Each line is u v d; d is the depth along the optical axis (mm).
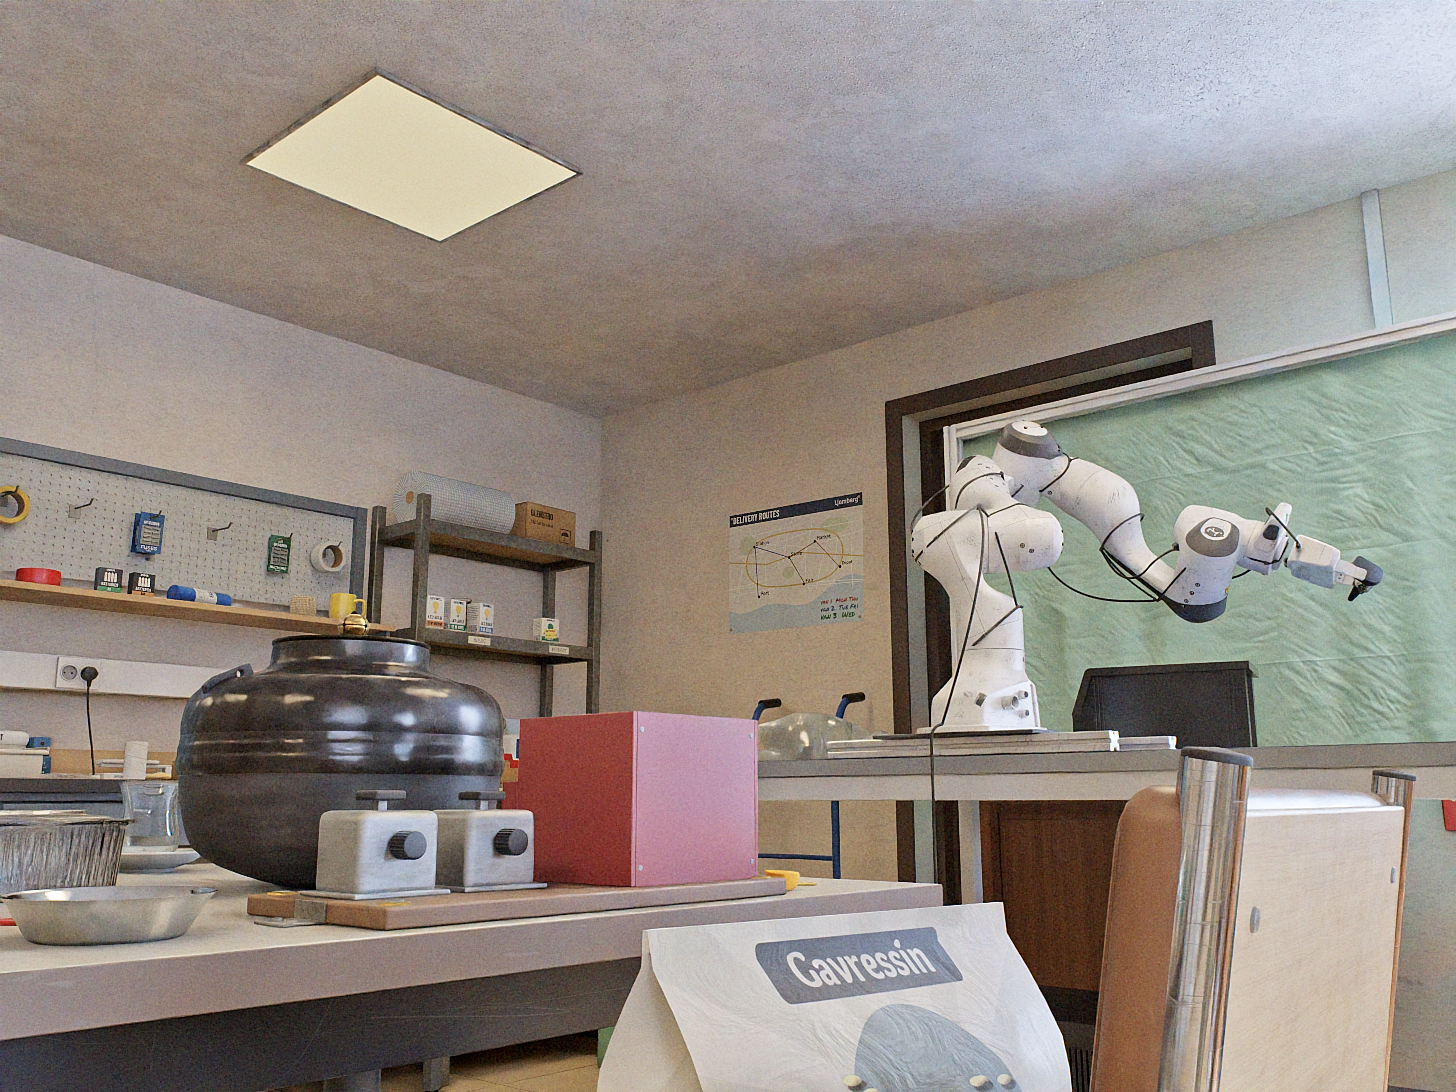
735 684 4453
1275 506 2922
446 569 4467
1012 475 2362
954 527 2100
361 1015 712
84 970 524
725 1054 542
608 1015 851
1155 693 2417
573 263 3665
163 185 3198
